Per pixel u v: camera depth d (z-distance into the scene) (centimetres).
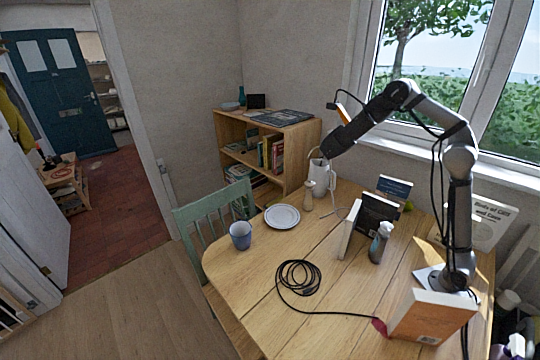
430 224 82.6
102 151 334.9
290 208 92.7
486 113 70.6
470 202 46.2
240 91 148.8
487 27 64.0
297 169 116.3
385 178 81.7
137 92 113.4
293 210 91.4
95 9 88.2
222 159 168.1
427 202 90.4
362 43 94.8
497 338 64.4
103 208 206.3
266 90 144.9
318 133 119.1
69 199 186.8
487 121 71.1
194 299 124.3
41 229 126.8
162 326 109.8
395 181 79.4
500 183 64.9
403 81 47.7
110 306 118.4
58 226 154.7
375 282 61.3
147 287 130.7
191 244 81.3
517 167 68.4
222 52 140.8
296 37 111.3
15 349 91.0
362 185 113.6
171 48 117.6
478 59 67.7
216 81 145.5
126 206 209.4
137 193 231.1
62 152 297.7
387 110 51.8
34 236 114.4
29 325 103.6
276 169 119.4
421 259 67.7
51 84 262.9
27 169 138.9
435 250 70.7
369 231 76.4
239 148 157.4
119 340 102.1
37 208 132.6
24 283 99.8
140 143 122.7
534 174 65.1
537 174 64.4
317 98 115.7
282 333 49.7
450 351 43.6
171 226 158.7
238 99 151.4
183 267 145.0
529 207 63.5
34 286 103.9
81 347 97.3
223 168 172.1
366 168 108.1
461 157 42.9
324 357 44.8
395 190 80.8
